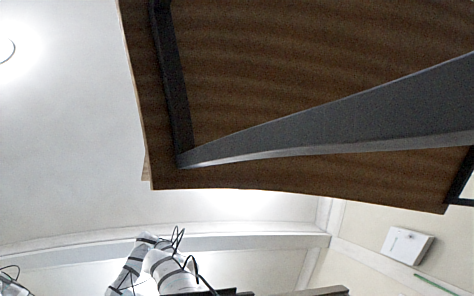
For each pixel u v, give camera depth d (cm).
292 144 6.9
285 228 193.1
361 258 138.8
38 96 118.6
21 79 104.2
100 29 71.7
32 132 144.0
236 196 181.1
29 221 205.2
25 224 207.2
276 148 8.1
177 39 12.1
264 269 236.9
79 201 192.5
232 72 14.8
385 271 112.0
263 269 237.0
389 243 97.3
